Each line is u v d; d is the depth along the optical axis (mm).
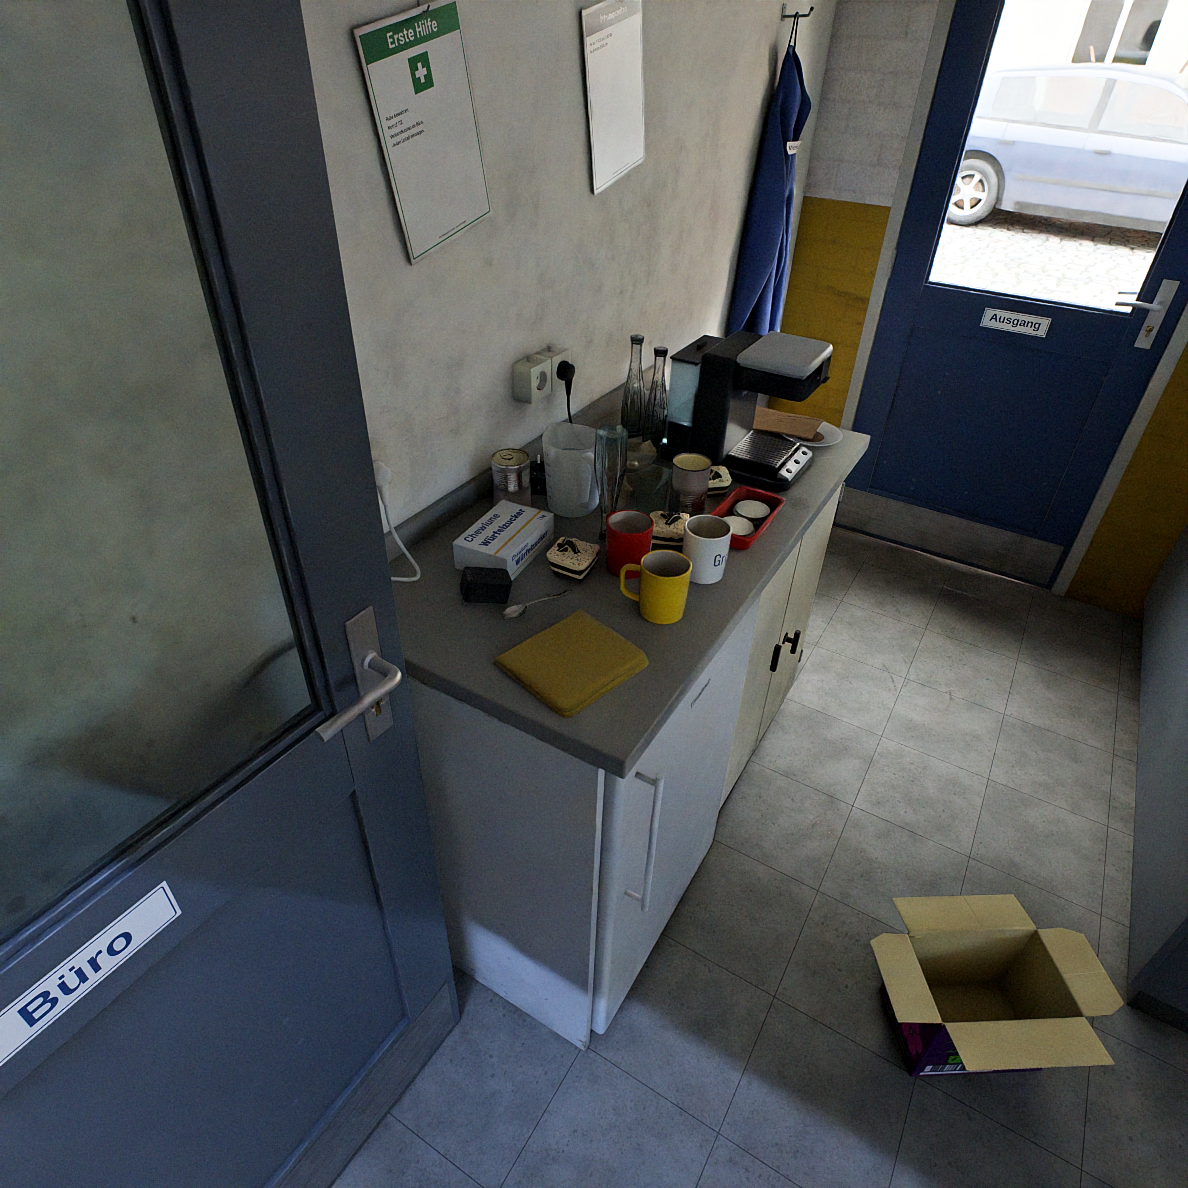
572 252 1586
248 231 638
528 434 1669
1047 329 2503
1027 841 2018
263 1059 1086
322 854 1036
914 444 2921
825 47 2402
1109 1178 1427
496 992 1664
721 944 1768
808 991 1688
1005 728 2343
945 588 2923
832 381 2946
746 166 2186
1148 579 2719
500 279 1416
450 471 1476
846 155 2548
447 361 1365
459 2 1128
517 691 1129
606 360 1858
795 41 2098
